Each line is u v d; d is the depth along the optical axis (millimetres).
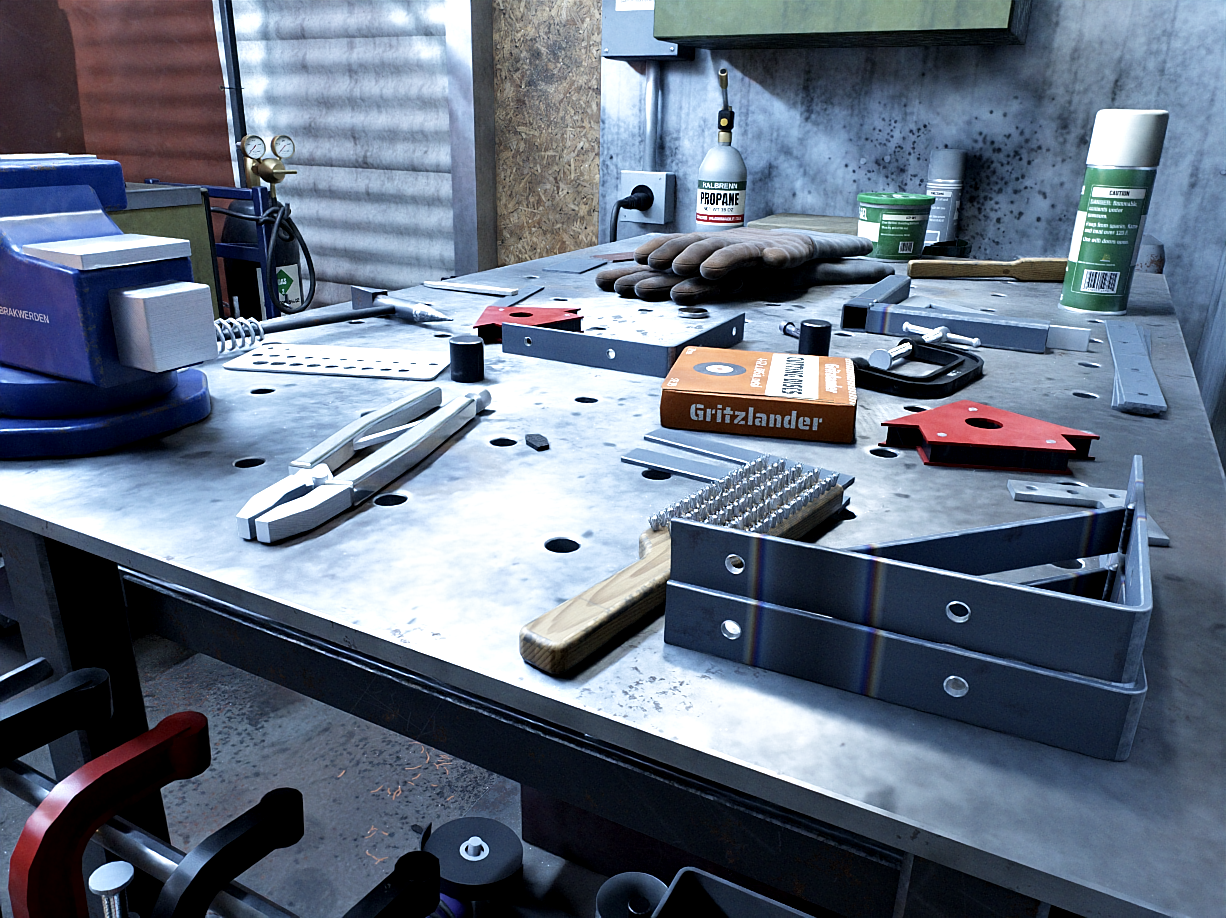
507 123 2160
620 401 622
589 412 598
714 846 446
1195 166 1548
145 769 498
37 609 604
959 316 797
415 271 2389
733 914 916
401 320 853
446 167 2232
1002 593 281
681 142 1968
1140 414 617
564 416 589
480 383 658
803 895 429
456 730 512
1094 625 271
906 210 1234
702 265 922
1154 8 1510
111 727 649
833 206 1856
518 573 385
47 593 592
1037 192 1673
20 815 1468
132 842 467
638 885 1028
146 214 1778
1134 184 891
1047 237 1687
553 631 317
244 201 2120
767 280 1026
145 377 511
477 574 384
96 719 555
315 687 564
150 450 516
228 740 1652
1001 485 490
